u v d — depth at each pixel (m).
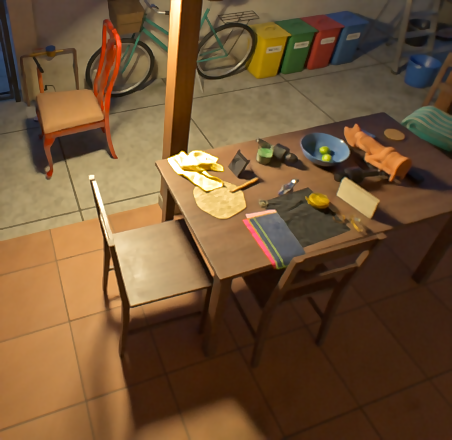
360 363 2.170
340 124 2.543
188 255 2.167
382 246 2.740
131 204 3.048
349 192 2.013
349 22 4.396
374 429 1.943
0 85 4.385
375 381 2.102
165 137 2.656
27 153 3.504
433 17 4.364
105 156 3.469
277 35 4.164
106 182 3.229
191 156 2.265
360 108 3.983
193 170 2.215
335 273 1.828
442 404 2.019
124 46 4.114
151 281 2.051
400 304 2.423
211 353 2.188
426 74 4.131
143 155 3.474
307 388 2.079
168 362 2.182
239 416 1.987
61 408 2.019
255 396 2.053
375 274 2.578
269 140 2.428
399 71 4.525
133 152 3.505
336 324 2.333
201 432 1.937
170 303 2.440
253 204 2.041
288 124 3.793
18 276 2.589
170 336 2.288
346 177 2.107
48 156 3.139
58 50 3.821
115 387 2.090
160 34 4.159
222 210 2.007
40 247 2.757
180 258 2.153
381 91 4.213
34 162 3.415
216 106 4.028
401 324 2.330
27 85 4.016
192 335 2.292
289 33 4.234
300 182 2.157
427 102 3.126
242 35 4.458
